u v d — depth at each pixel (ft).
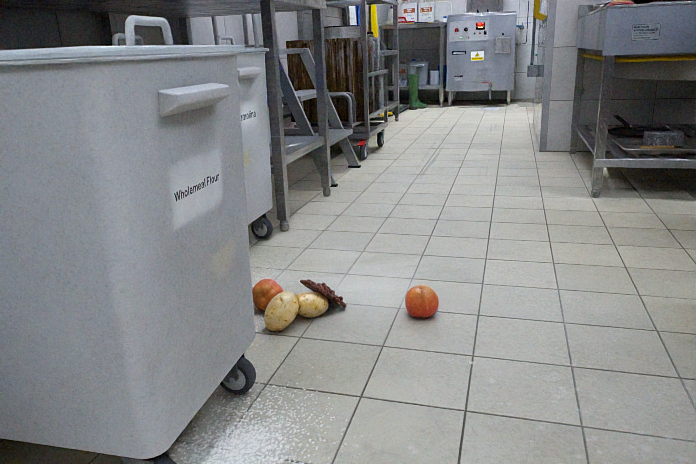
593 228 6.588
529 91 21.478
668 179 8.681
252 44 10.572
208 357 2.979
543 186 8.599
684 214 6.961
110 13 6.734
